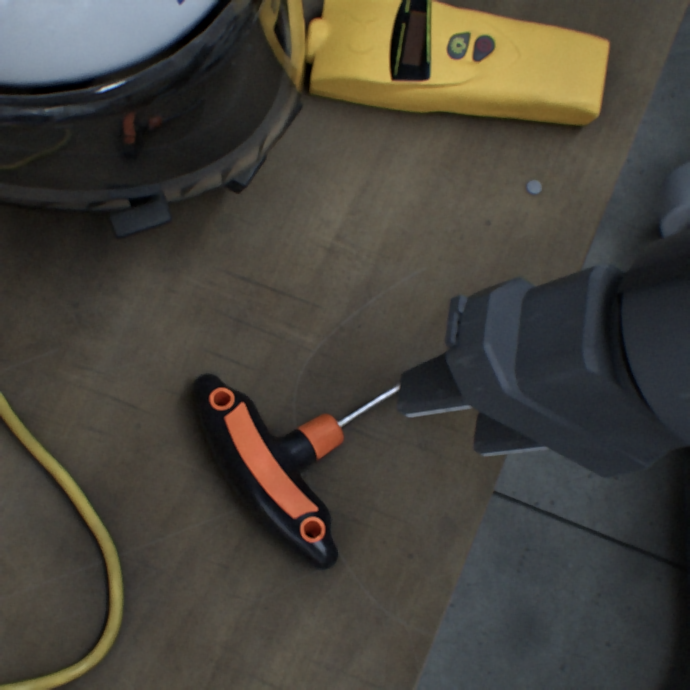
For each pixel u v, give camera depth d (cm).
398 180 96.6
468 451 92.3
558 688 178.5
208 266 95.1
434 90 95.3
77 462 92.1
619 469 77.9
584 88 95.3
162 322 94.2
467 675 178.9
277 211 96.0
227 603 90.0
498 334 72.9
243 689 88.8
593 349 70.4
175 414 92.8
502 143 97.2
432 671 178.9
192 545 90.8
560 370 71.3
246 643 89.4
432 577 90.4
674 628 180.3
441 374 78.6
